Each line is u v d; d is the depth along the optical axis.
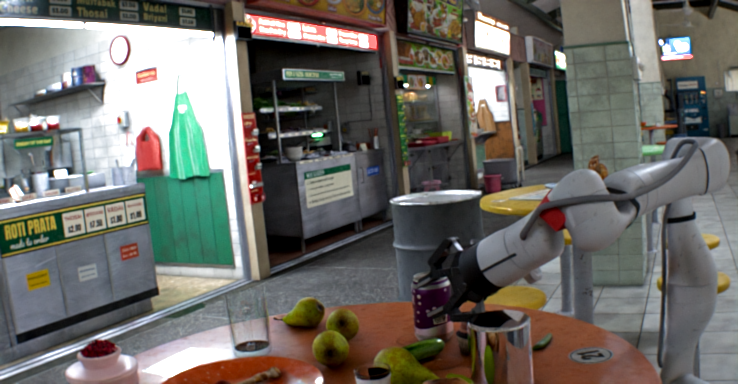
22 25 6.207
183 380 0.920
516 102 12.324
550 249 0.817
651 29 10.637
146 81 5.342
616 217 0.760
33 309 3.384
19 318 3.288
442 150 9.728
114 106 5.580
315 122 7.940
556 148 16.083
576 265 2.760
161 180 5.384
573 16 3.742
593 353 0.915
